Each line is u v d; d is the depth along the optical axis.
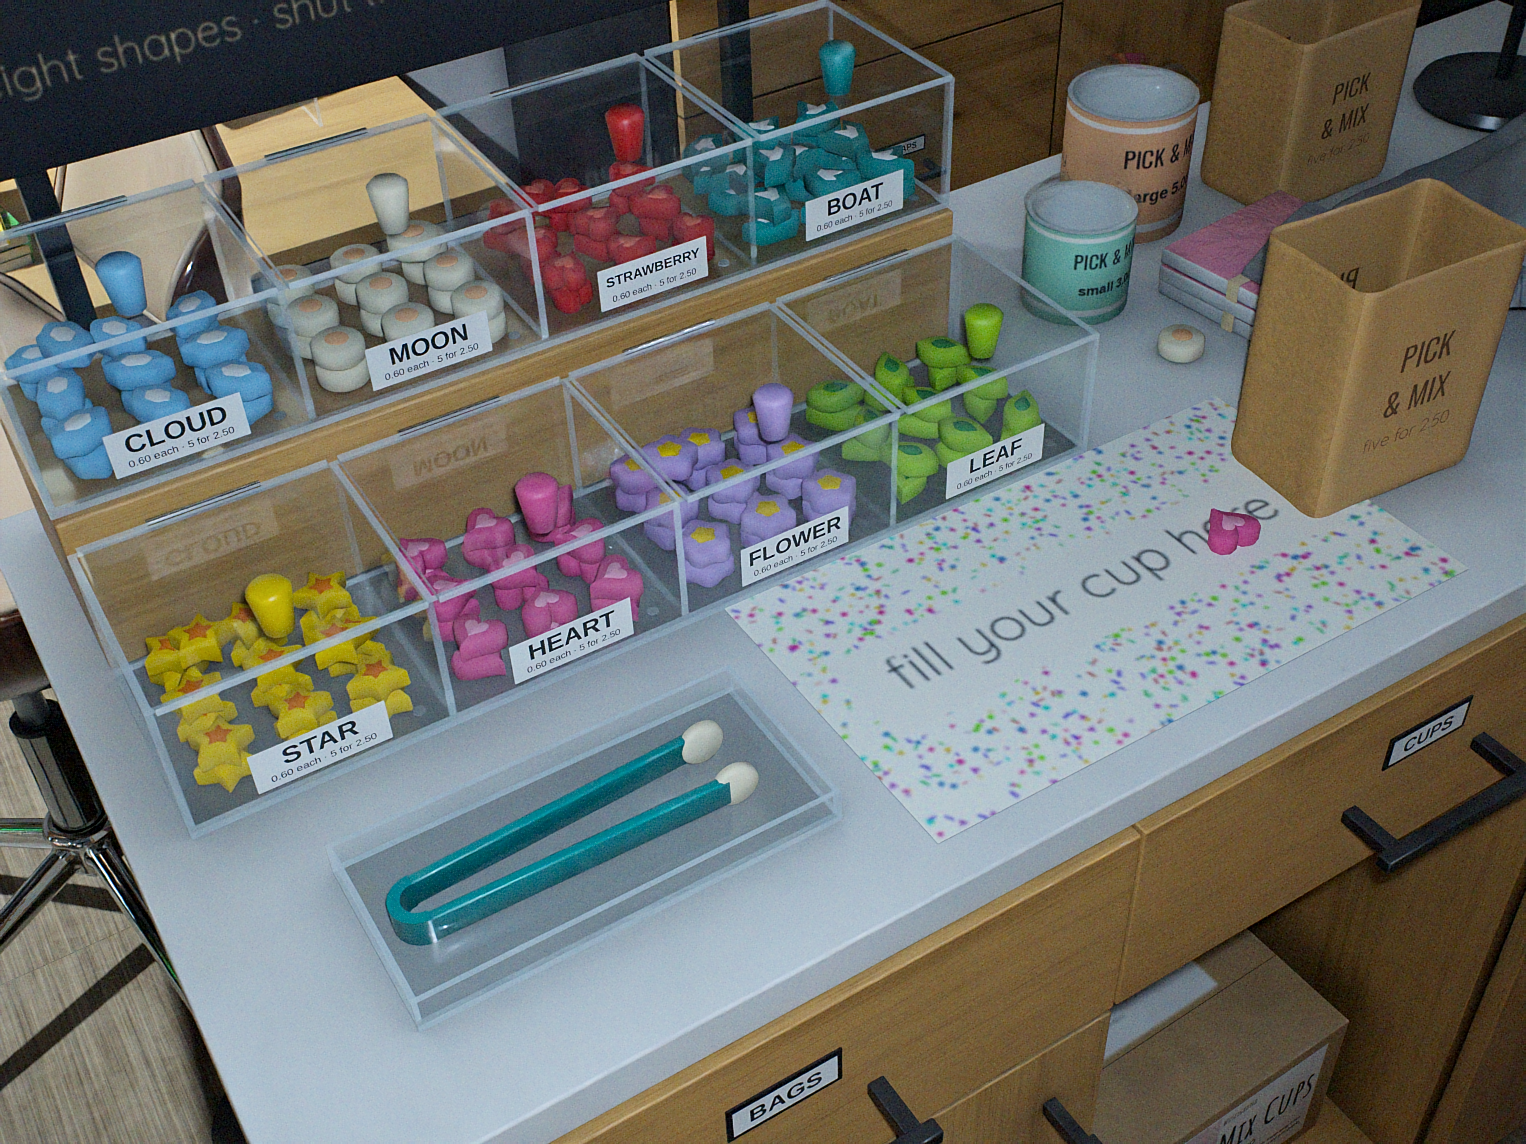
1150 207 1.204
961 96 2.553
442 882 0.794
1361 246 0.982
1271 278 0.945
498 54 2.786
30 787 2.063
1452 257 0.980
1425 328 0.927
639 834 0.807
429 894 0.793
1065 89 2.658
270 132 2.352
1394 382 0.942
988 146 2.638
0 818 1.830
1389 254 0.999
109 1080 1.754
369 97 2.425
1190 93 1.201
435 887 0.793
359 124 2.362
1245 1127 1.444
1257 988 1.472
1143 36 2.684
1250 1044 1.431
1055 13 2.561
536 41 2.648
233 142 2.333
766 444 1.023
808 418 1.064
